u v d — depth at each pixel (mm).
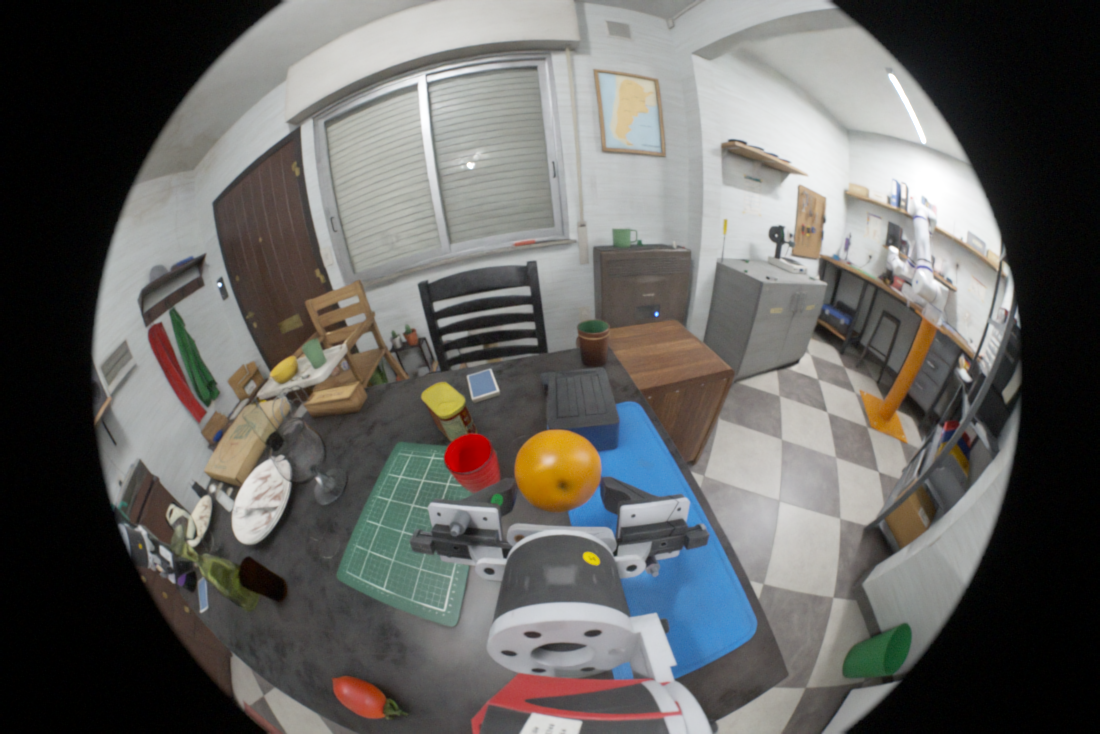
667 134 1064
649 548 123
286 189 761
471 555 122
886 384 1240
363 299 970
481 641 196
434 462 425
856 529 577
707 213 1258
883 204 791
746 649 136
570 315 1685
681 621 194
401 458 433
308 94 390
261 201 711
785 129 946
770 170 1191
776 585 582
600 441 409
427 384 628
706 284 1546
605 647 60
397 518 332
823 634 286
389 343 1537
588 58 733
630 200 1307
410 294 1395
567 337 1774
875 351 1512
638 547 122
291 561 226
